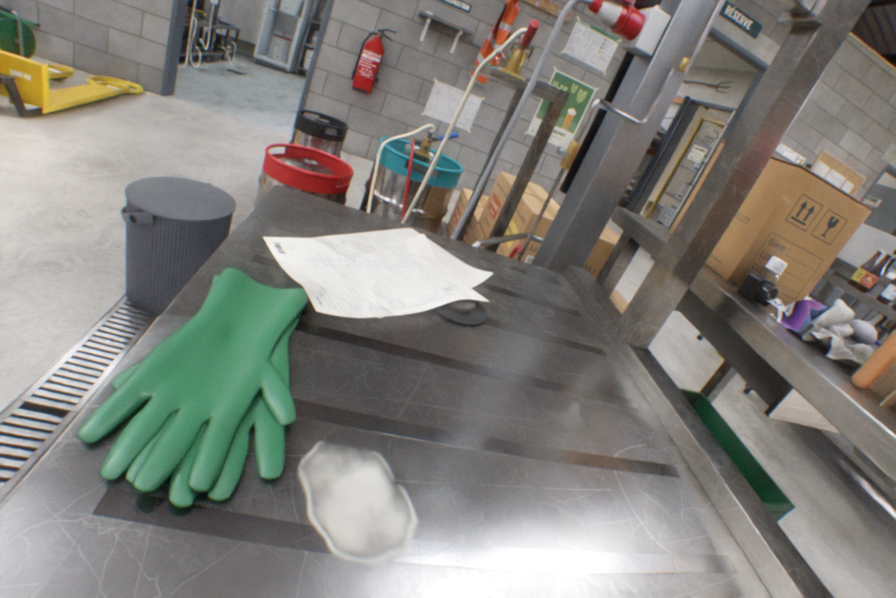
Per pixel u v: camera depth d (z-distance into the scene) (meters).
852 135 4.089
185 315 0.428
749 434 2.025
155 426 0.299
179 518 0.262
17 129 1.850
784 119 0.552
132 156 2.076
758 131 0.557
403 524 0.328
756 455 1.870
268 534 0.278
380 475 0.358
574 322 0.795
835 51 0.510
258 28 6.869
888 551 1.583
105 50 2.988
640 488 0.465
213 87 4.090
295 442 0.355
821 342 0.601
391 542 0.310
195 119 2.983
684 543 0.413
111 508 0.248
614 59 3.513
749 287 0.700
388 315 0.579
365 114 3.528
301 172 1.641
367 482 0.347
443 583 0.296
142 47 3.019
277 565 0.264
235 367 0.391
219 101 3.681
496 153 1.039
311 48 7.158
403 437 0.408
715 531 0.444
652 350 2.472
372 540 0.305
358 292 0.598
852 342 0.809
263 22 6.313
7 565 0.205
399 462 0.380
